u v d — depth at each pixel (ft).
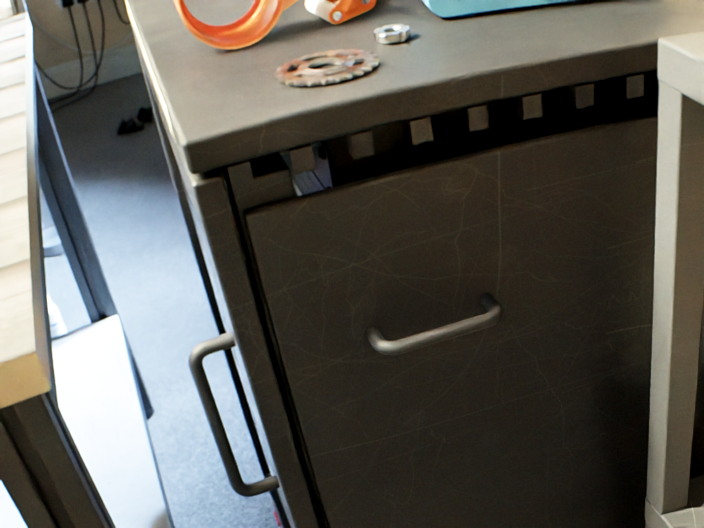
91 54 10.656
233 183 1.808
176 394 5.844
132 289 6.875
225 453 2.306
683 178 2.017
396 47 2.056
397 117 1.881
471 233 2.145
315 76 1.890
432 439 2.485
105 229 7.693
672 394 2.439
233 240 1.889
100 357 4.823
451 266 2.178
